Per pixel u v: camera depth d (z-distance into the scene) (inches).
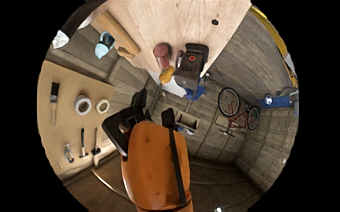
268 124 34.87
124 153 2.43
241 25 10.89
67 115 7.66
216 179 38.41
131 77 32.18
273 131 24.88
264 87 29.37
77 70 8.90
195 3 2.49
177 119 74.81
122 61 20.89
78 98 9.63
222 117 70.13
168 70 16.98
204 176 42.67
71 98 8.38
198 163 58.16
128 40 10.10
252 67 27.08
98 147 20.44
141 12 4.62
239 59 30.38
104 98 19.45
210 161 68.02
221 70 51.70
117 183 18.65
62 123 6.03
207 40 6.54
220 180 36.54
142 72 38.81
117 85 25.97
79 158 10.17
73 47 4.74
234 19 2.14
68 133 7.73
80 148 11.53
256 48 14.68
